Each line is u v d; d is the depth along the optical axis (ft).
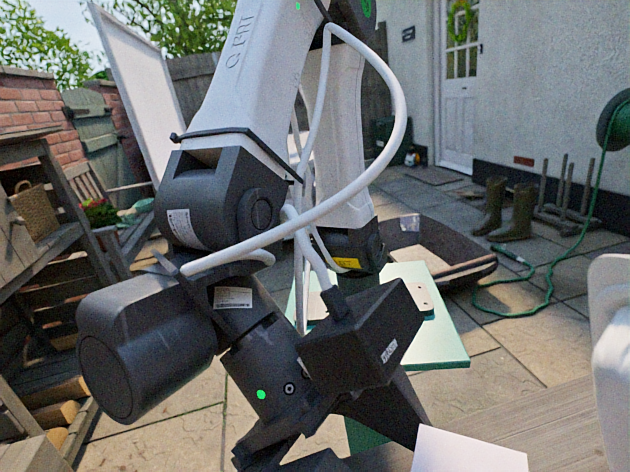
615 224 6.903
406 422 0.775
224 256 0.577
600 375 0.391
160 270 0.689
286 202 8.339
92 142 9.434
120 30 6.781
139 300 0.556
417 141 14.314
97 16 5.420
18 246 3.624
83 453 4.123
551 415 0.903
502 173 9.739
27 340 5.610
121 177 10.871
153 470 3.793
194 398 4.645
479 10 9.217
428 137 13.420
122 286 0.618
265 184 0.744
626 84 6.163
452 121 12.318
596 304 0.450
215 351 0.676
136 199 11.920
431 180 12.030
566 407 0.917
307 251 0.599
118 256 5.932
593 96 6.785
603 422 0.446
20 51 10.939
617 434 0.425
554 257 6.476
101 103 10.867
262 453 0.766
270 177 0.758
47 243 4.254
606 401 0.408
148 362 0.548
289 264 7.850
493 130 9.756
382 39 14.812
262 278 7.436
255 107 0.727
